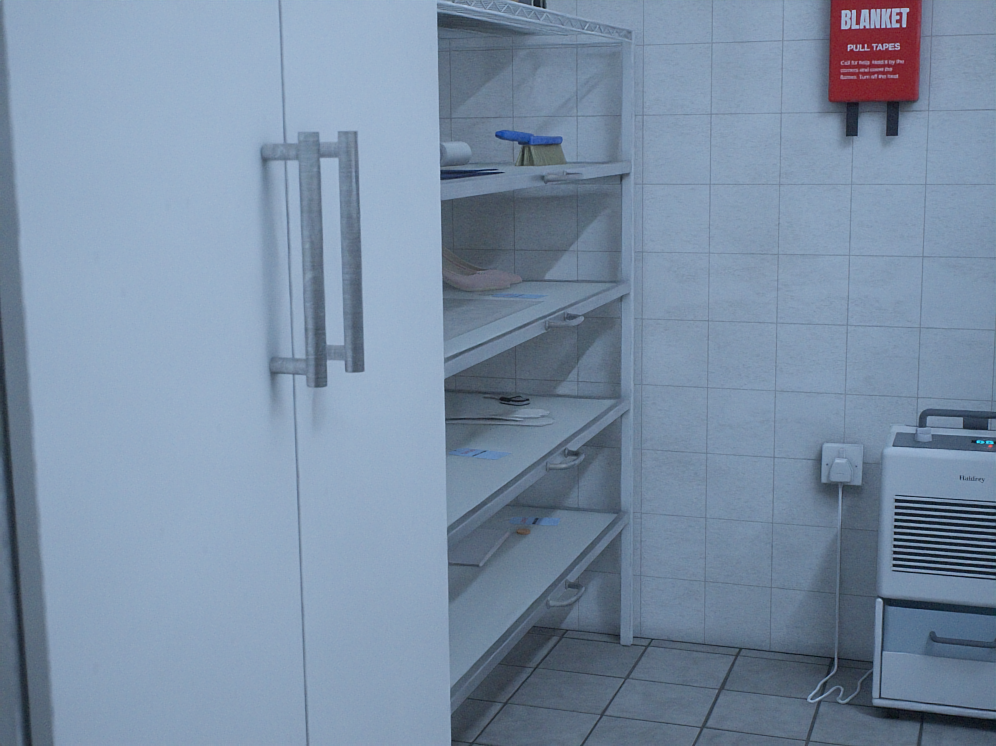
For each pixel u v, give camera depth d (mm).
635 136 3177
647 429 3280
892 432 2937
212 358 1389
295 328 1552
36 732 1182
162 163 1291
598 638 3369
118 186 1228
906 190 3009
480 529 3099
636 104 3164
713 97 3107
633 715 2929
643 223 3203
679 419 3252
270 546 1520
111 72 1211
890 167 3011
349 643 1723
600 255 3248
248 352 1456
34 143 1118
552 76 3215
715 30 3082
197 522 1376
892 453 2779
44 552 1153
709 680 3108
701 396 3226
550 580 2779
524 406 3146
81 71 1171
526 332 2471
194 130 1340
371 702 1794
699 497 3267
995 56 2909
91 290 1198
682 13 3099
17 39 1094
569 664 3213
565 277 3283
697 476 3260
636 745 2788
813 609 3224
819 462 3164
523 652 3286
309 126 1562
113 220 1223
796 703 2977
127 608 1269
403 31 1795
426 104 1878
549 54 3209
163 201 1295
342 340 1666
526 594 2699
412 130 1837
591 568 3382
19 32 1095
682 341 3219
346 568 1705
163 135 1290
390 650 1844
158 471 1307
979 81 2927
